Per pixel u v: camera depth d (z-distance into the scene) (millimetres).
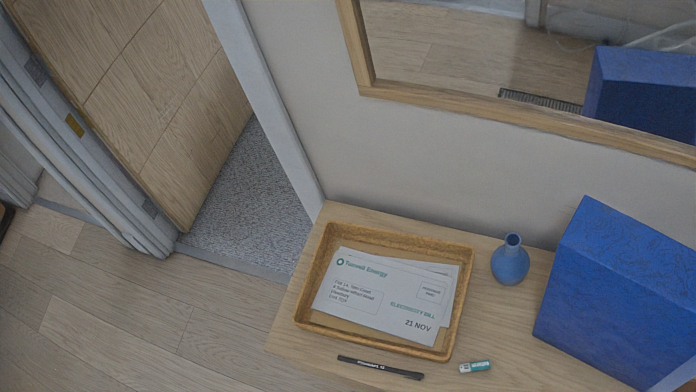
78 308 1832
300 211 1942
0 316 1841
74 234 1992
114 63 1288
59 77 1087
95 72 1222
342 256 937
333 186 994
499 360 857
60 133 1191
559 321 755
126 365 1719
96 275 1892
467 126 723
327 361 872
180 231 1927
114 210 1543
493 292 907
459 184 864
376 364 857
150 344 1751
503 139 726
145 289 1848
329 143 861
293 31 632
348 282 915
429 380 850
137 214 1647
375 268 923
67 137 1225
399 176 895
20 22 872
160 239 1812
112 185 1483
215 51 1770
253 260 1869
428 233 961
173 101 1631
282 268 1848
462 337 877
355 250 943
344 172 935
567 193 795
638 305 585
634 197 748
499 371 849
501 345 867
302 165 918
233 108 2010
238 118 2067
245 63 689
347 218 985
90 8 1103
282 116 796
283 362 1702
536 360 853
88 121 1272
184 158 1789
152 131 1569
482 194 871
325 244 943
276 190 1990
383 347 843
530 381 839
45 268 1930
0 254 1993
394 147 821
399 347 835
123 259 1913
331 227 951
